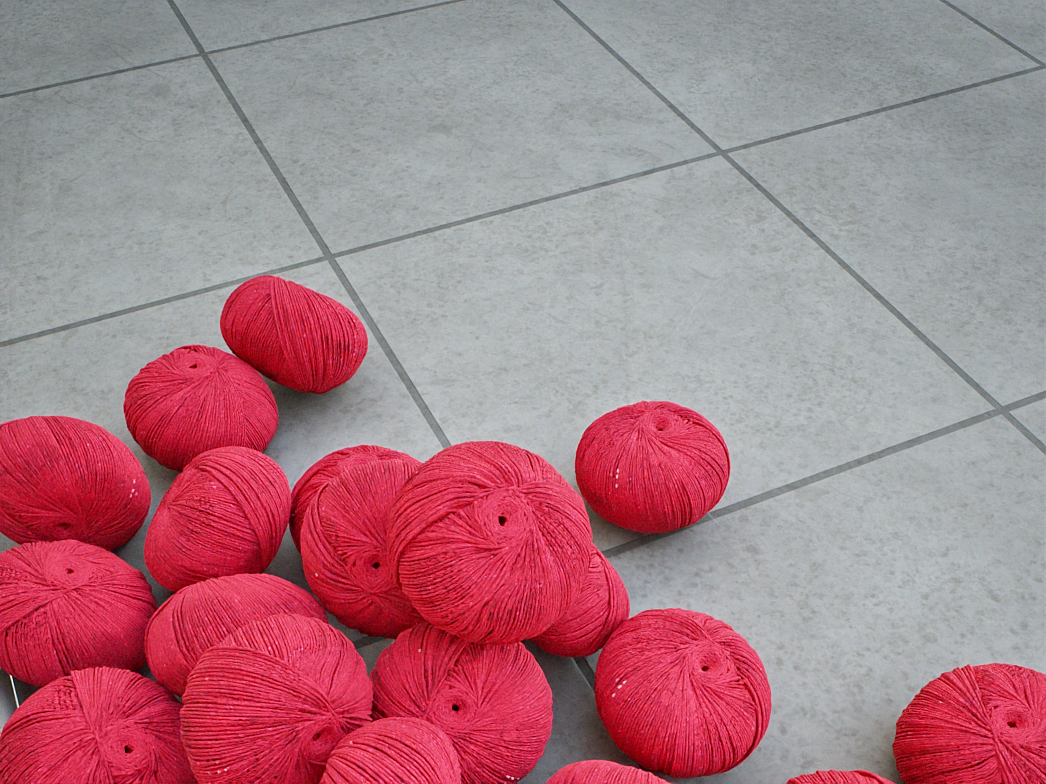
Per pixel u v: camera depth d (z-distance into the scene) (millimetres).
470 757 471
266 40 976
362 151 866
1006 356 716
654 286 761
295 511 567
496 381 702
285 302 603
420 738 401
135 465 567
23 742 441
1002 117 897
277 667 409
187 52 963
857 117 897
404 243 792
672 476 565
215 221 808
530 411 685
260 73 941
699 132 883
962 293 756
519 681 473
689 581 602
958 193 830
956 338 727
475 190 833
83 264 777
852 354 717
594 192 831
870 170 849
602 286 761
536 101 912
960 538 621
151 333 730
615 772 421
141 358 715
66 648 505
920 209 818
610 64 950
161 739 473
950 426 676
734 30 988
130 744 457
